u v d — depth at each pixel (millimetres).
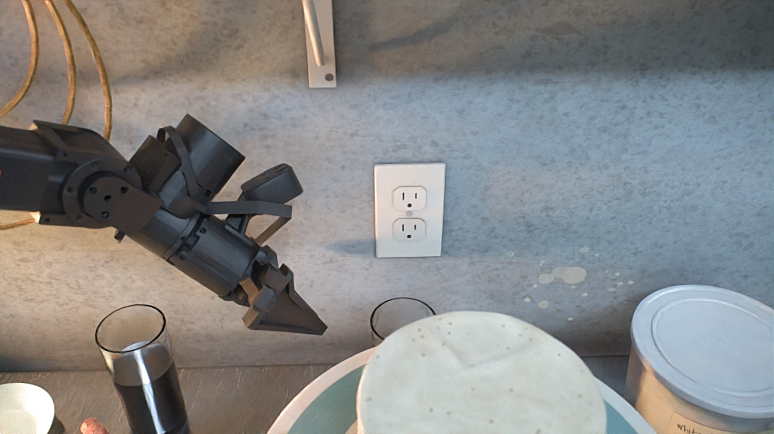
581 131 659
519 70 620
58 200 505
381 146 661
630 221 723
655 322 689
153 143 570
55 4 572
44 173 486
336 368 578
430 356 450
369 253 736
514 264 752
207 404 748
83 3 572
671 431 660
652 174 690
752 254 755
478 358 448
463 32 598
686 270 765
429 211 700
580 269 759
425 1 581
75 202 506
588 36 604
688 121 656
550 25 597
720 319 694
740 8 594
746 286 783
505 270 756
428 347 457
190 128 567
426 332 466
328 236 721
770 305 801
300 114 638
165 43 594
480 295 777
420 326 470
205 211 588
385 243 721
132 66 605
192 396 757
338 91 626
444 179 679
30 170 479
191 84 617
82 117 632
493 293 776
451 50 607
